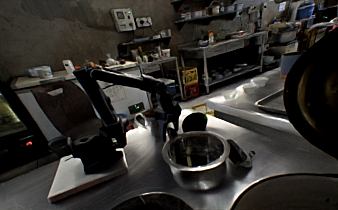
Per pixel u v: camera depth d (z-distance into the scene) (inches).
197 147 18.16
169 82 115.38
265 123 24.20
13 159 78.23
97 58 107.72
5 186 19.16
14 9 87.29
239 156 15.03
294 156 16.60
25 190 18.08
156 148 20.43
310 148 21.53
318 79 6.93
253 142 19.00
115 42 110.53
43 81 75.18
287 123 21.92
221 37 141.16
